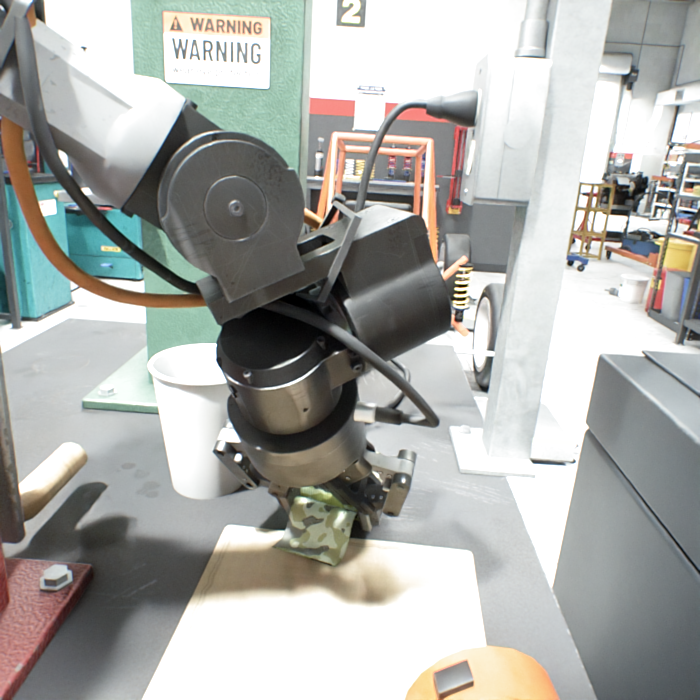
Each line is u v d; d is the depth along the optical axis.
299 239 0.307
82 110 0.218
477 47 5.875
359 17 5.833
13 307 3.605
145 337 0.874
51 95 0.213
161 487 0.498
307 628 0.360
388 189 5.798
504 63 0.453
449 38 5.860
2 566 0.335
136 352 0.810
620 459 0.721
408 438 0.614
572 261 7.346
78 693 0.309
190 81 0.557
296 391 0.283
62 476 0.436
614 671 0.696
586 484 0.820
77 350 0.803
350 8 5.812
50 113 0.215
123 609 0.366
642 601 0.643
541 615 0.384
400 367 0.804
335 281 0.286
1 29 0.199
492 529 0.471
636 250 8.371
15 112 0.214
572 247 9.149
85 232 4.941
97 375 0.723
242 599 0.379
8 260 3.513
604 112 16.444
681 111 15.565
